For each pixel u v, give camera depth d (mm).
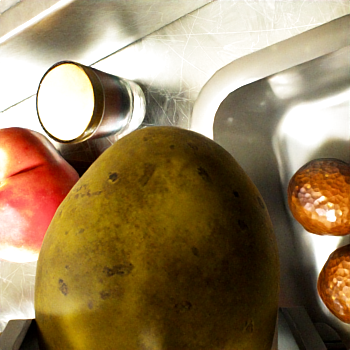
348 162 334
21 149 396
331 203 306
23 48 372
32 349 167
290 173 352
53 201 388
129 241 146
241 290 148
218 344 145
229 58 373
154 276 143
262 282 155
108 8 347
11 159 391
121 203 151
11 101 470
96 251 147
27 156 396
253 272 152
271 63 288
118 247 146
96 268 146
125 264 144
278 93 324
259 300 154
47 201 386
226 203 156
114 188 155
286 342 163
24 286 486
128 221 148
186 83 392
